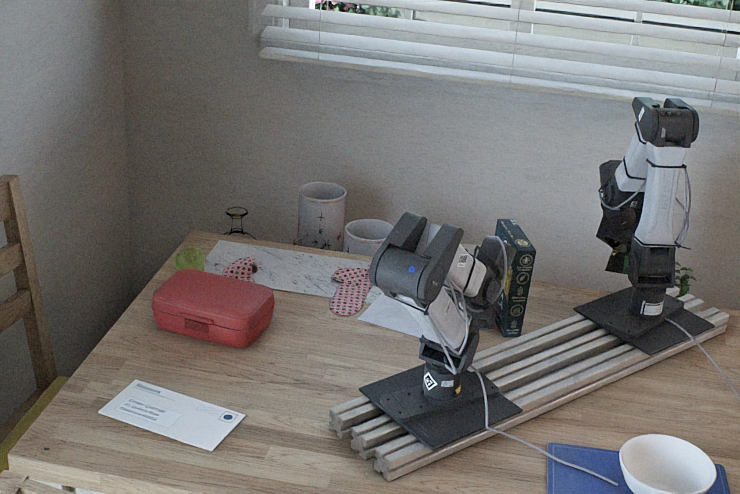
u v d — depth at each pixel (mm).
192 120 2875
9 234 2146
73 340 2785
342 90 2752
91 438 1679
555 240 2816
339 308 2092
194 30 2760
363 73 2705
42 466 1622
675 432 1792
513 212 2805
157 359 1896
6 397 2453
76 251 2725
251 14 2684
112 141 2851
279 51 2643
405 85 2697
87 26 2595
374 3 2519
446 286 1650
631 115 2614
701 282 2785
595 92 2505
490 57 2543
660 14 2392
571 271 2846
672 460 1660
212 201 2972
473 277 1653
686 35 2423
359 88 2740
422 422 1696
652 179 1955
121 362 1880
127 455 1647
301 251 2313
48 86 2440
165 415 1742
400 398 1735
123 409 1749
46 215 2527
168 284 1993
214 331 1940
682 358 2010
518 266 1967
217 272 2199
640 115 1962
